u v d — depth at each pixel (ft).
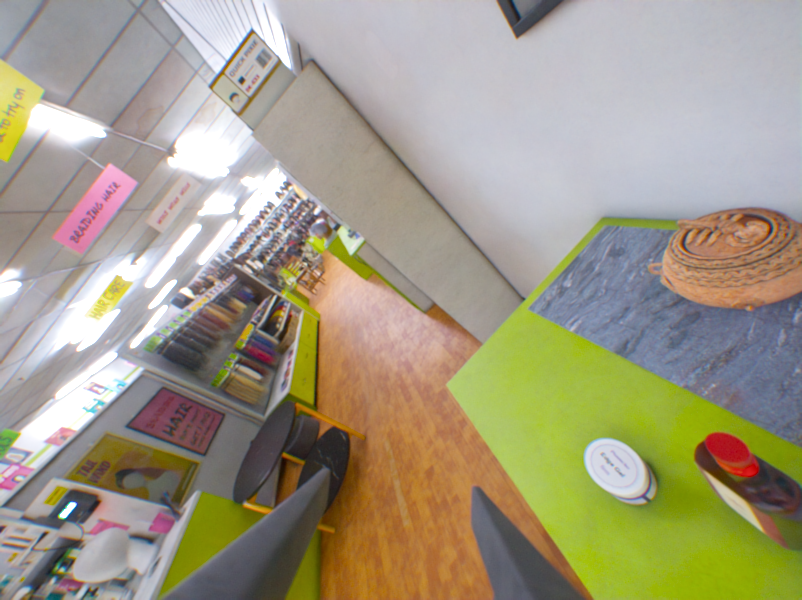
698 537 0.890
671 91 1.135
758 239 0.984
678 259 1.140
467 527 4.010
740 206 1.301
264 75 3.539
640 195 1.645
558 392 1.480
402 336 8.750
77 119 8.434
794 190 1.110
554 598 0.220
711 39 0.942
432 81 2.166
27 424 24.920
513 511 3.720
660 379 1.203
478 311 5.427
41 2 6.053
